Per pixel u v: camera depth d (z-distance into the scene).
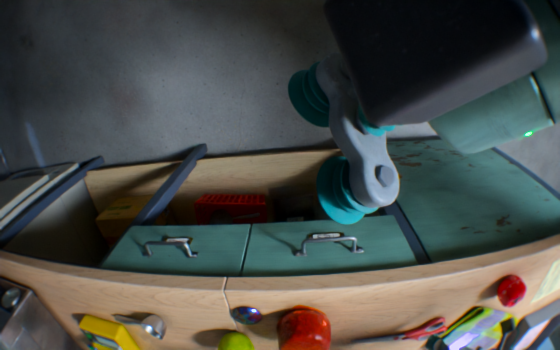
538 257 0.356
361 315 0.425
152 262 0.500
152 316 0.452
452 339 0.452
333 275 0.419
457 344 0.467
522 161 1.151
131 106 1.167
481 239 0.464
